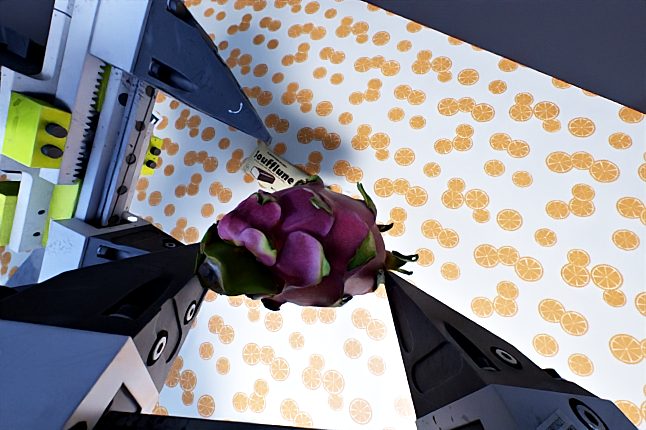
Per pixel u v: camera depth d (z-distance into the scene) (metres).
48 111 0.086
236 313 0.304
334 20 0.364
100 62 0.095
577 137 0.260
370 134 0.314
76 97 0.092
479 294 0.251
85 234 0.106
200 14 0.433
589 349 0.222
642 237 0.231
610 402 0.059
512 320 0.240
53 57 0.091
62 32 0.089
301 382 0.271
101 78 0.097
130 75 0.103
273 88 0.364
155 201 0.369
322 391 0.264
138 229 0.130
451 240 0.267
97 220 0.119
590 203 0.245
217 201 0.344
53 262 0.108
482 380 0.057
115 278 0.059
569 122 0.265
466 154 0.282
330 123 0.330
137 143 0.116
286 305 0.292
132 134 0.111
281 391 0.274
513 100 0.283
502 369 0.062
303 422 0.262
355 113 0.325
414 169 0.292
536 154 0.266
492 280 0.251
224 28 0.413
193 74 0.096
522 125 0.275
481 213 0.266
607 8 0.209
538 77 0.282
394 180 0.294
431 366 0.075
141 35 0.087
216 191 0.348
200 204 0.350
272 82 0.366
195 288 0.073
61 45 0.091
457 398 0.062
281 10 0.392
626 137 0.250
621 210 0.239
